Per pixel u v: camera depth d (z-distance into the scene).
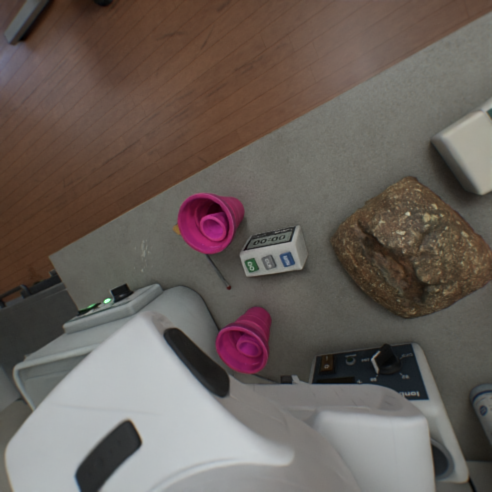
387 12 0.985
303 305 0.458
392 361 0.365
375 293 0.340
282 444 0.077
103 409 0.084
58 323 0.856
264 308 0.487
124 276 0.591
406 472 0.126
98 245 0.591
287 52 1.134
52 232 2.031
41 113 1.715
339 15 1.036
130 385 0.085
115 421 0.082
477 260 0.291
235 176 0.432
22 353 1.001
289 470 0.072
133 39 1.354
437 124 0.321
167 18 1.265
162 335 0.093
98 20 1.390
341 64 1.080
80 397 0.087
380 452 0.127
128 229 0.546
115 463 0.077
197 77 1.299
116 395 0.085
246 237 0.457
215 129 1.346
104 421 0.083
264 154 0.405
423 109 0.322
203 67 1.275
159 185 1.563
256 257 0.390
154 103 1.419
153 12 1.280
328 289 0.433
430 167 0.337
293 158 0.392
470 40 0.291
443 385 0.414
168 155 1.483
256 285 0.479
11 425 1.356
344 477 0.083
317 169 0.385
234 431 0.075
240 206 0.430
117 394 0.085
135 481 0.075
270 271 0.389
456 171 0.308
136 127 1.501
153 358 0.087
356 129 0.353
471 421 0.416
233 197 0.440
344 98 0.347
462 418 0.419
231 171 0.431
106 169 1.666
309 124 0.371
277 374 0.523
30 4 1.436
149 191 1.600
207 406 0.079
